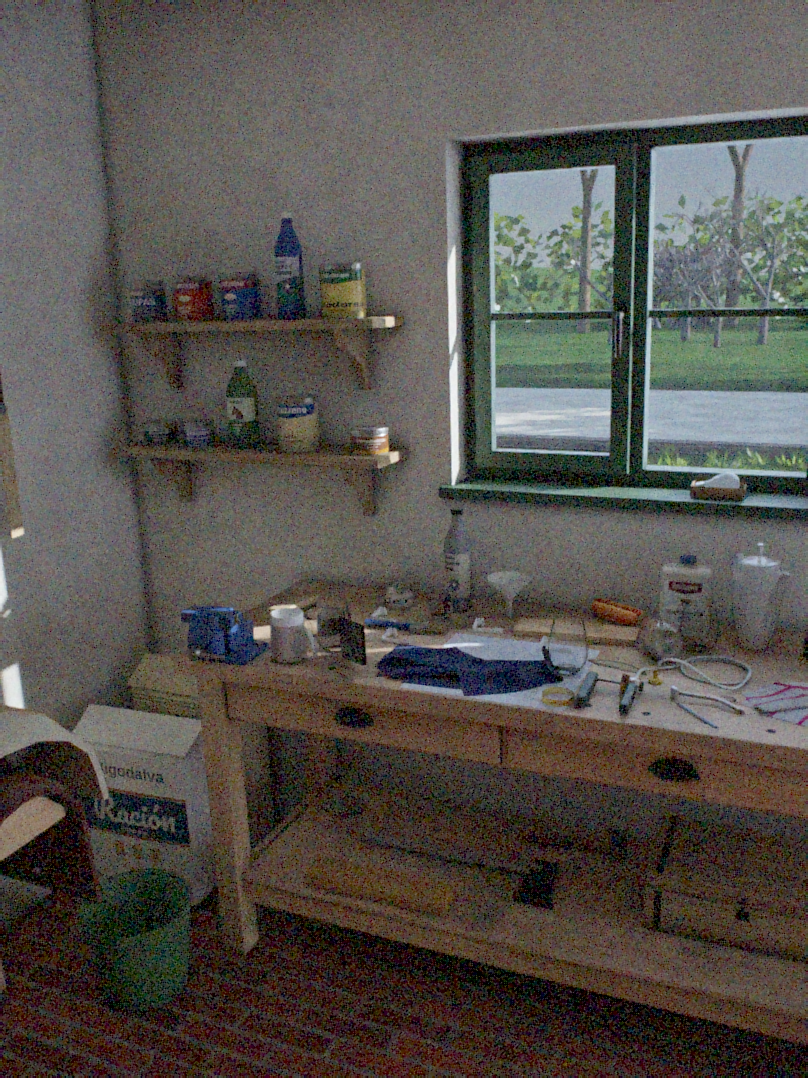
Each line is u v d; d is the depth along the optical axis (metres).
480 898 2.338
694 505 2.312
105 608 2.945
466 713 2.002
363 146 2.455
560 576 2.530
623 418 2.453
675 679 2.057
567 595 2.535
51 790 1.729
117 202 2.802
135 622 3.084
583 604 2.523
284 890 2.429
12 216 2.486
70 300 2.707
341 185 2.506
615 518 2.430
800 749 1.734
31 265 2.561
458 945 2.248
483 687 2.034
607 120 2.201
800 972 2.038
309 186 2.543
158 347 2.747
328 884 2.377
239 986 2.400
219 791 2.403
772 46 2.027
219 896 2.498
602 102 2.196
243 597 2.973
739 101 2.080
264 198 2.606
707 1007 2.019
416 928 2.286
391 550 2.718
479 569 2.621
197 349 2.815
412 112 2.381
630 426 2.477
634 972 2.063
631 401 2.465
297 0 2.428
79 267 2.730
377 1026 2.254
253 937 2.549
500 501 2.546
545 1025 2.239
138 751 2.630
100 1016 2.306
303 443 2.582
